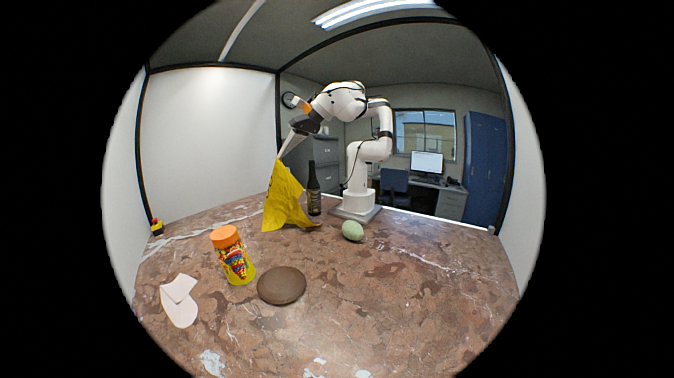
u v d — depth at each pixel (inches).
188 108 18.55
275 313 7.91
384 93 81.79
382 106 17.79
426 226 17.72
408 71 52.87
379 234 17.53
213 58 29.51
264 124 35.59
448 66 32.37
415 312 6.75
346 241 16.76
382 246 15.14
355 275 11.57
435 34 16.12
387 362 3.75
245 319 6.91
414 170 78.37
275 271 11.39
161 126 14.47
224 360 3.10
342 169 121.09
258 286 9.75
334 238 17.52
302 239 17.57
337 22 23.22
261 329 6.40
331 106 13.35
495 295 3.72
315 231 19.30
